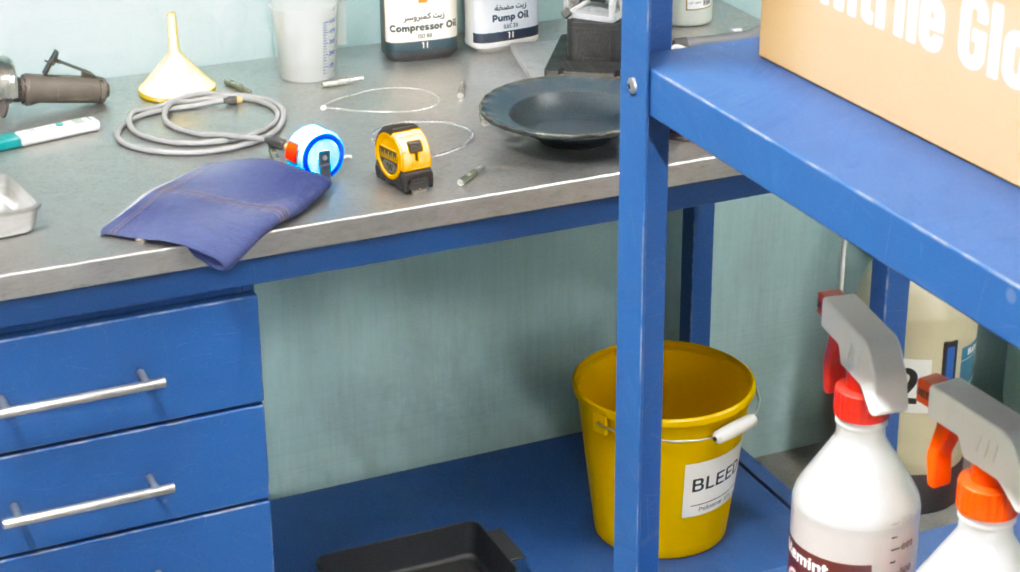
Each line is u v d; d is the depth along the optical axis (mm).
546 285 3324
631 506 1400
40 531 2392
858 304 1318
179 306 2366
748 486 3231
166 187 2407
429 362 3284
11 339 2288
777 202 3458
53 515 2342
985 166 1090
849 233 1082
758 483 3240
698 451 2936
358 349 3219
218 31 2925
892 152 1121
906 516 1314
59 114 2722
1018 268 971
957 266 995
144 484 2426
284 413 3206
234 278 2385
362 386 3248
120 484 2413
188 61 2788
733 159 1186
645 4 1249
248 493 2491
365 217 2384
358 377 3239
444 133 2647
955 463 3457
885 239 1050
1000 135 1074
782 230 3485
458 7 3070
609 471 2986
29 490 2366
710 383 3126
